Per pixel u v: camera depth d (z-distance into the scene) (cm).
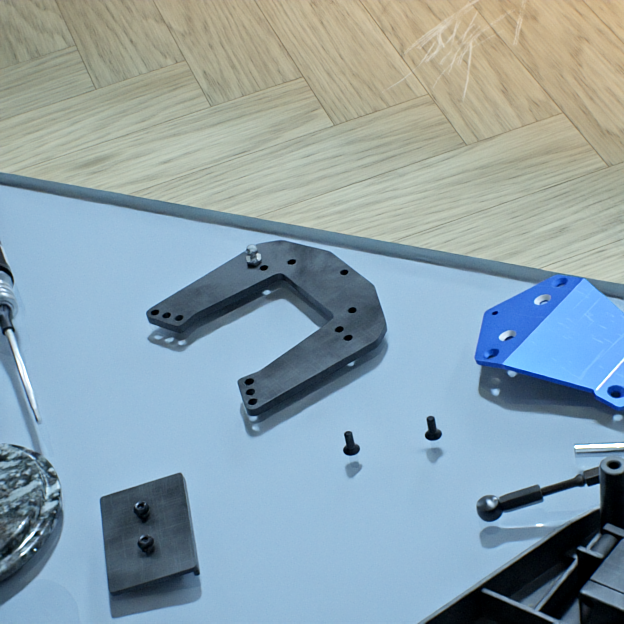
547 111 198.2
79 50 224.8
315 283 65.1
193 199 197.0
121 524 57.8
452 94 203.7
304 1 224.5
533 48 208.0
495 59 207.6
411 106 203.3
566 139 193.7
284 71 213.2
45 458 60.5
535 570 52.6
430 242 184.4
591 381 58.8
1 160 209.2
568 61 204.8
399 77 208.2
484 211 186.7
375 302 63.8
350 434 58.4
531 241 181.8
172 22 226.1
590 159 190.3
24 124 214.1
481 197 188.6
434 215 187.6
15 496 58.7
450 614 50.7
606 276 175.8
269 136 203.6
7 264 67.9
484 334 61.4
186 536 56.6
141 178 201.6
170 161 203.2
